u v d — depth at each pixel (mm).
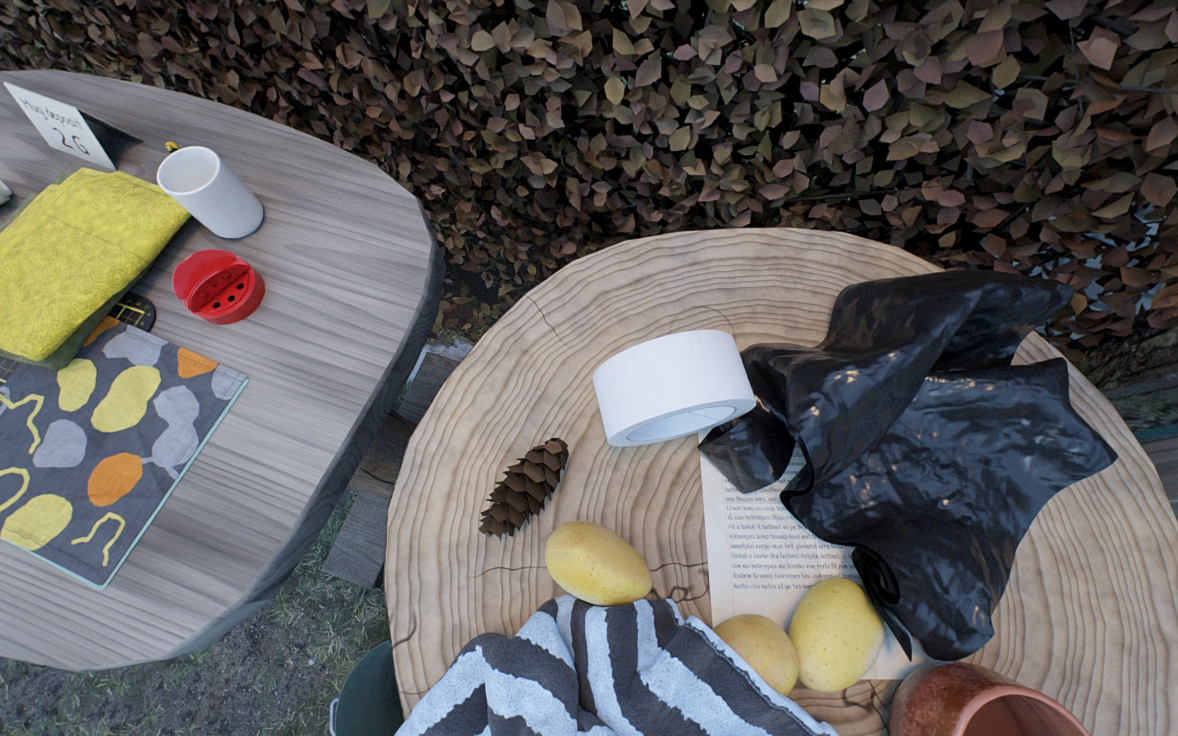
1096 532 374
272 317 468
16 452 416
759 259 451
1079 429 356
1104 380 743
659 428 379
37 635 375
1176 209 560
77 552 393
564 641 332
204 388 440
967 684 288
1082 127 521
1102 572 364
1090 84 487
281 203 512
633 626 296
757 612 350
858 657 301
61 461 414
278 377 448
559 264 1206
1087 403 409
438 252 511
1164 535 374
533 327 425
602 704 285
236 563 394
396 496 375
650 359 305
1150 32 448
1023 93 534
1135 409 743
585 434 393
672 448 391
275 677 1229
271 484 416
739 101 681
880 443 390
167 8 887
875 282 397
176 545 398
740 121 655
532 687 296
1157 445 560
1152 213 593
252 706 1208
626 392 311
